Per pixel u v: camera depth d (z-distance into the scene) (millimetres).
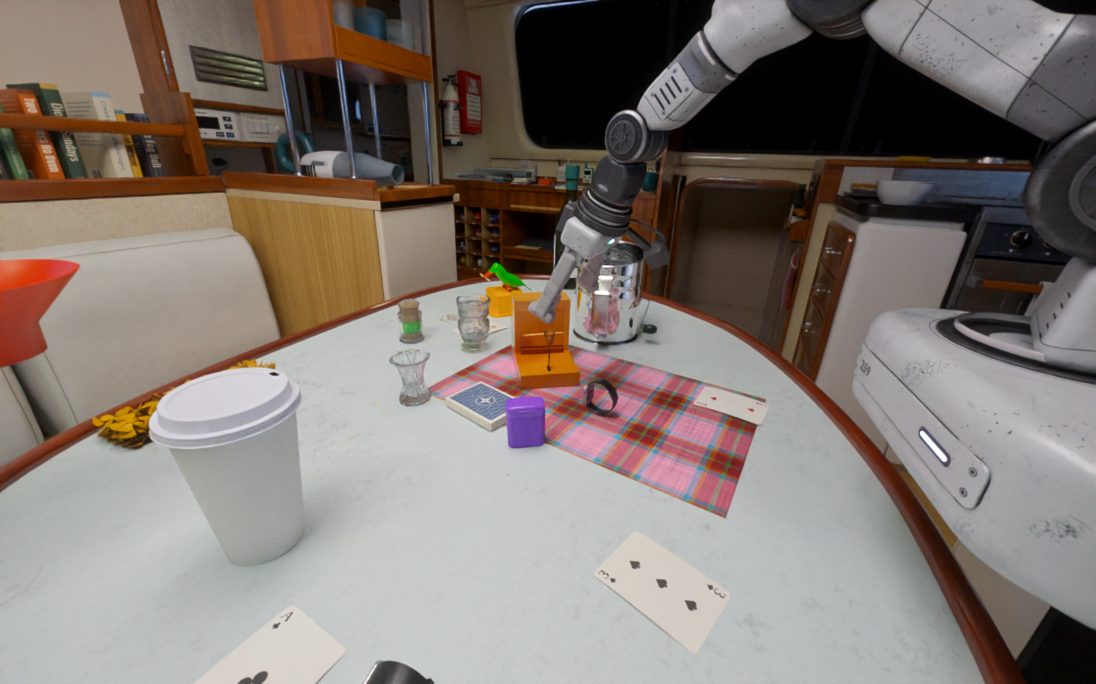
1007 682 275
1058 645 379
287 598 324
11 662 278
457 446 500
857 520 414
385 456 479
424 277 1184
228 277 1079
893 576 358
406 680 235
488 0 2208
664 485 449
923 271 1336
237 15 1218
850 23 314
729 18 354
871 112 1900
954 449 234
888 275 1375
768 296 3139
